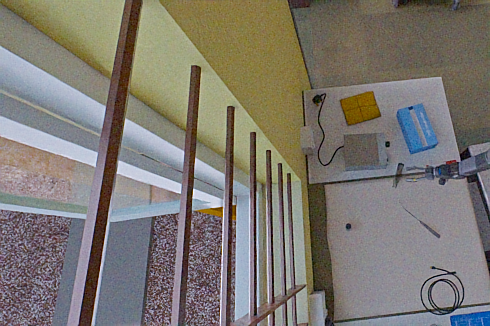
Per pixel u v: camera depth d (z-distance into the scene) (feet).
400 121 4.110
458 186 3.924
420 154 4.074
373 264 3.620
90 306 0.643
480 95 7.160
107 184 0.727
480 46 7.618
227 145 1.556
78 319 0.621
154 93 1.441
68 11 0.952
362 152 3.823
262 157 2.519
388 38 7.711
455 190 3.907
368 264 3.620
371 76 7.345
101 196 0.710
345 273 3.589
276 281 3.095
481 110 7.031
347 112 4.249
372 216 3.804
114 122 0.775
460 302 3.470
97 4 0.939
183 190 1.095
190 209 1.088
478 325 3.390
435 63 7.459
